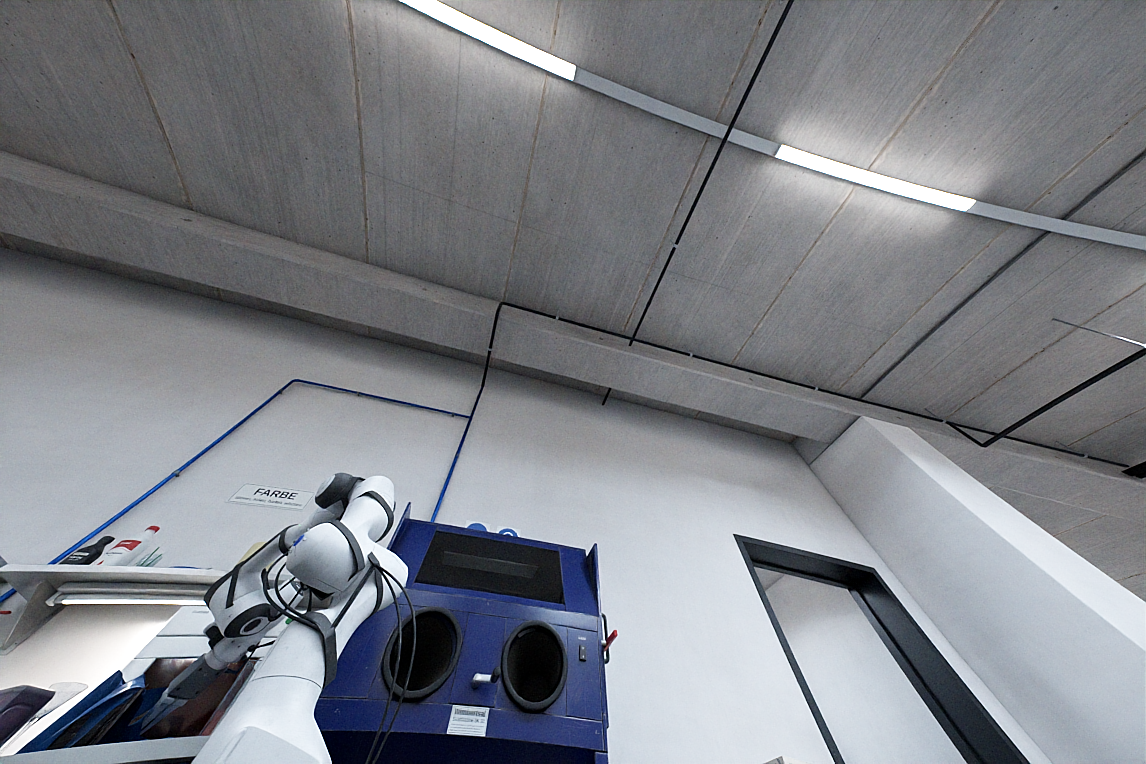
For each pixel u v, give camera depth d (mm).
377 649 1090
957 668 2445
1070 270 2988
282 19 2244
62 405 2159
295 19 2240
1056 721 2205
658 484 2899
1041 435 3869
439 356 3431
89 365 2390
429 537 1472
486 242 2862
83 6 2297
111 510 1814
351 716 985
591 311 3174
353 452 2343
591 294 3086
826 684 3206
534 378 3589
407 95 2385
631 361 3097
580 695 1139
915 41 2270
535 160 2551
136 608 1577
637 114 2408
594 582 1463
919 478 2869
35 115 2574
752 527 2831
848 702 3041
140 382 2374
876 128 2469
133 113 2525
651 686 1806
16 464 1897
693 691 1847
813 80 2334
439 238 2854
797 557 2768
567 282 3030
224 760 556
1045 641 2256
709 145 2497
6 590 1569
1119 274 3013
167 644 1230
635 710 1718
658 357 3157
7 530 1704
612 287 3049
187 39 2322
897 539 2914
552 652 1238
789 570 2843
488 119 2435
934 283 3026
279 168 2633
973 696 2330
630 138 2476
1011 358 3400
